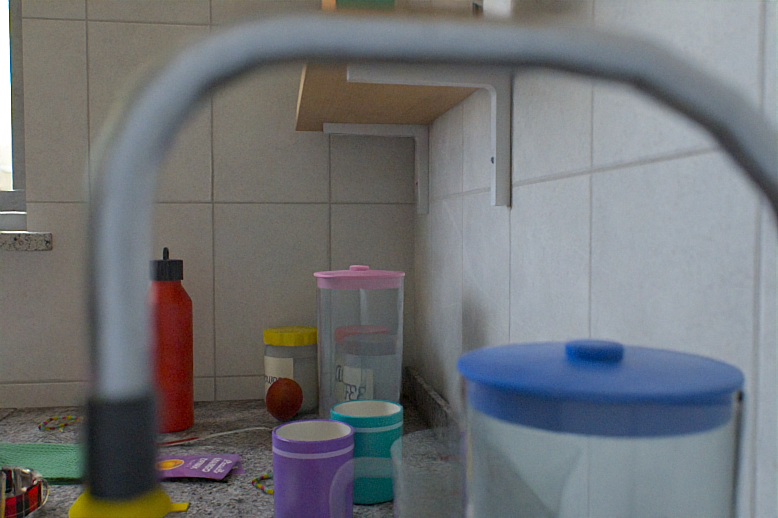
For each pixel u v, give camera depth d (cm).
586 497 57.4
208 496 80.7
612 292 52.6
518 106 73.0
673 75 13.0
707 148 40.8
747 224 37.4
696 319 42.0
